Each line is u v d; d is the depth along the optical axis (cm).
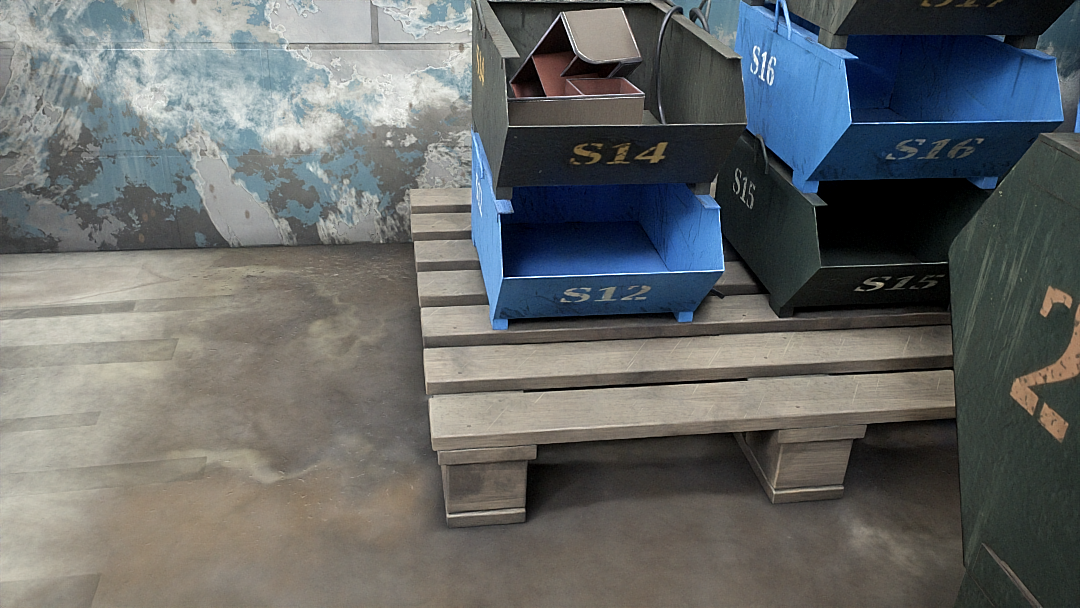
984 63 136.7
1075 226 83.2
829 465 123.6
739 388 122.9
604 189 161.5
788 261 136.2
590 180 123.9
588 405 118.1
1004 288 93.1
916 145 123.4
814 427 119.7
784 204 136.8
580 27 128.2
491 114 125.2
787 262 136.5
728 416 117.2
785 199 136.4
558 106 123.8
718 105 124.0
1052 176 85.6
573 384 125.2
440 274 148.7
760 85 143.7
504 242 155.1
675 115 142.0
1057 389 86.2
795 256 133.7
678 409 118.1
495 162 123.0
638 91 127.2
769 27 139.1
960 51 142.2
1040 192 87.5
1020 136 124.0
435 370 123.9
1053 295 86.2
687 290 129.3
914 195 156.1
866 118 156.8
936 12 118.1
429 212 174.6
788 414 118.1
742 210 153.1
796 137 132.1
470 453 113.1
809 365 129.8
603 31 129.6
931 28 121.1
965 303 99.6
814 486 125.2
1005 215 92.6
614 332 136.5
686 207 138.6
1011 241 91.8
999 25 122.1
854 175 129.5
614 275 122.0
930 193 151.5
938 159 127.7
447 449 112.3
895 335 137.1
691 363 128.0
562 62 138.4
